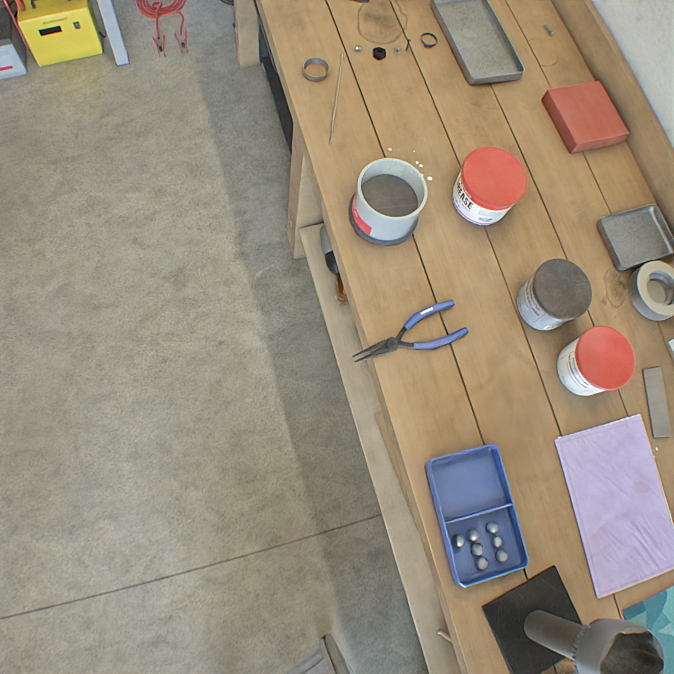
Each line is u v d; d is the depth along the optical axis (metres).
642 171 1.120
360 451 1.787
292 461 1.751
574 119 1.096
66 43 1.977
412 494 0.890
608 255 1.054
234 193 1.984
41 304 1.786
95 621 1.544
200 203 1.957
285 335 1.862
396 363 0.940
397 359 0.942
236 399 1.783
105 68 2.071
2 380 1.702
